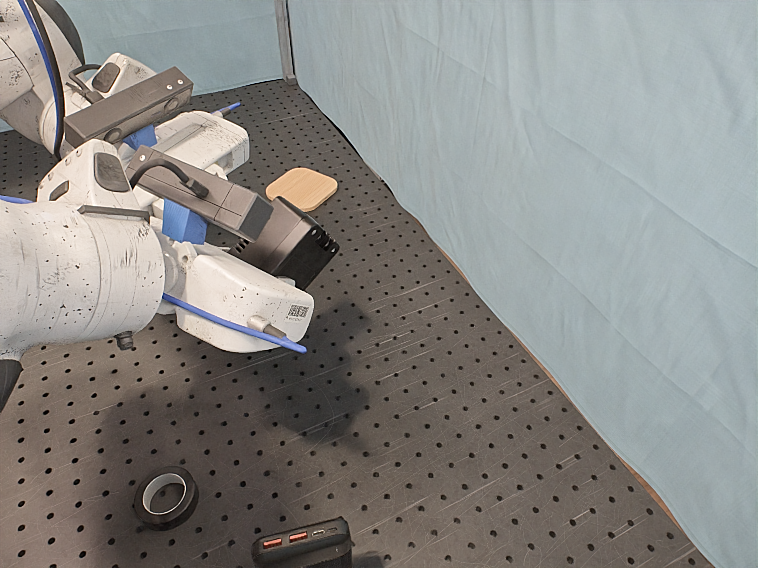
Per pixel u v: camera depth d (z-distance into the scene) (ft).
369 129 2.940
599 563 1.566
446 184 2.336
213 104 3.647
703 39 1.126
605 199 1.516
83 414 1.906
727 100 1.112
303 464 1.778
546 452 1.818
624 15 1.279
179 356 2.096
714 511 1.496
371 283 2.402
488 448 1.827
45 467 1.762
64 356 2.095
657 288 1.431
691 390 1.446
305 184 2.914
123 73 1.664
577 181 1.596
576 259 1.708
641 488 1.730
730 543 1.478
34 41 1.548
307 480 1.739
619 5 1.282
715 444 1.438
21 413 1.906
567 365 1.933
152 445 1.822
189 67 3.608
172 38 3.449
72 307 0.955
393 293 2.358
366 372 2.050
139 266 1.057
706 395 1.411
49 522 1.635
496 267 2.147
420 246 2.591
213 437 1.846
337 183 2.974
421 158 2.488
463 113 2.051
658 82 1.252
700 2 1.108
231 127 1.859
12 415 1.900
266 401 1.952
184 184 1.157
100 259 0.983
